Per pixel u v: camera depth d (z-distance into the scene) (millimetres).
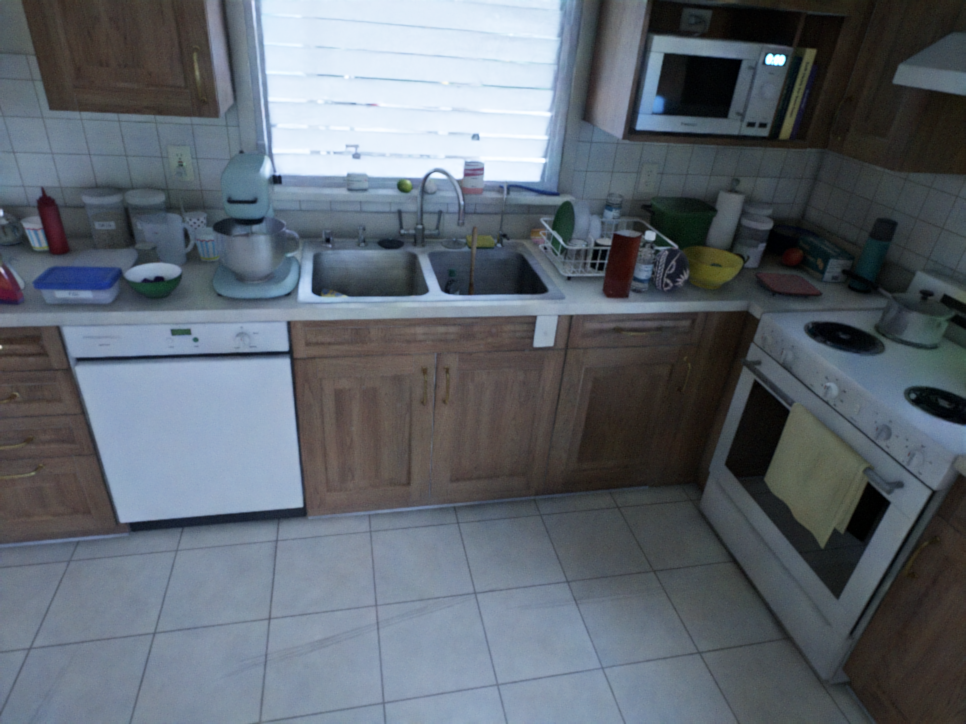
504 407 2168
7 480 1909
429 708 1736
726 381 2324
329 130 2154
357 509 2347
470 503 2453
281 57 2012
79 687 1708
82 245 2059
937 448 1462
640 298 2054
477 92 2239
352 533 2275
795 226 2721
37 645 1803
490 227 2423
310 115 2118
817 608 1864
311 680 1779
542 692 1804
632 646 1960
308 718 1685
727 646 1989
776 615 2110
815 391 1839
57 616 1889
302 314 1795
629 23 1916
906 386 1693
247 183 1672
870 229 2368
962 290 1960
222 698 1714
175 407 1904
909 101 1835
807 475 1790
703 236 2373
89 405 1840
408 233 2285
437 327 1958
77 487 1974
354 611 1989
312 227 2276
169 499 2071
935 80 1614
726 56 1914
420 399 2074
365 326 1896
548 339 2054
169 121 2016
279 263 1824
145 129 2013
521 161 2389
